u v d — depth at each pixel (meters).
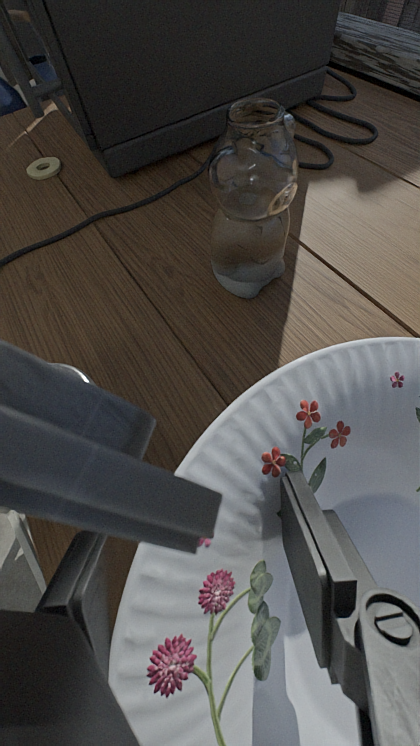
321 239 0.347
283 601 0.111
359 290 0.310
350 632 0.059
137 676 0.074
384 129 0.445
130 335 0.304
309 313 0.299
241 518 0.093
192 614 0.082
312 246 0.343
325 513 0.089
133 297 0.328
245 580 0.095
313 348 0.280
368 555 0.121
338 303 0.302
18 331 0.318
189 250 0.356
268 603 0.103
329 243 0.343
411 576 0.121
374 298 0.301
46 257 0.370
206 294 0.321
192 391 0.269
